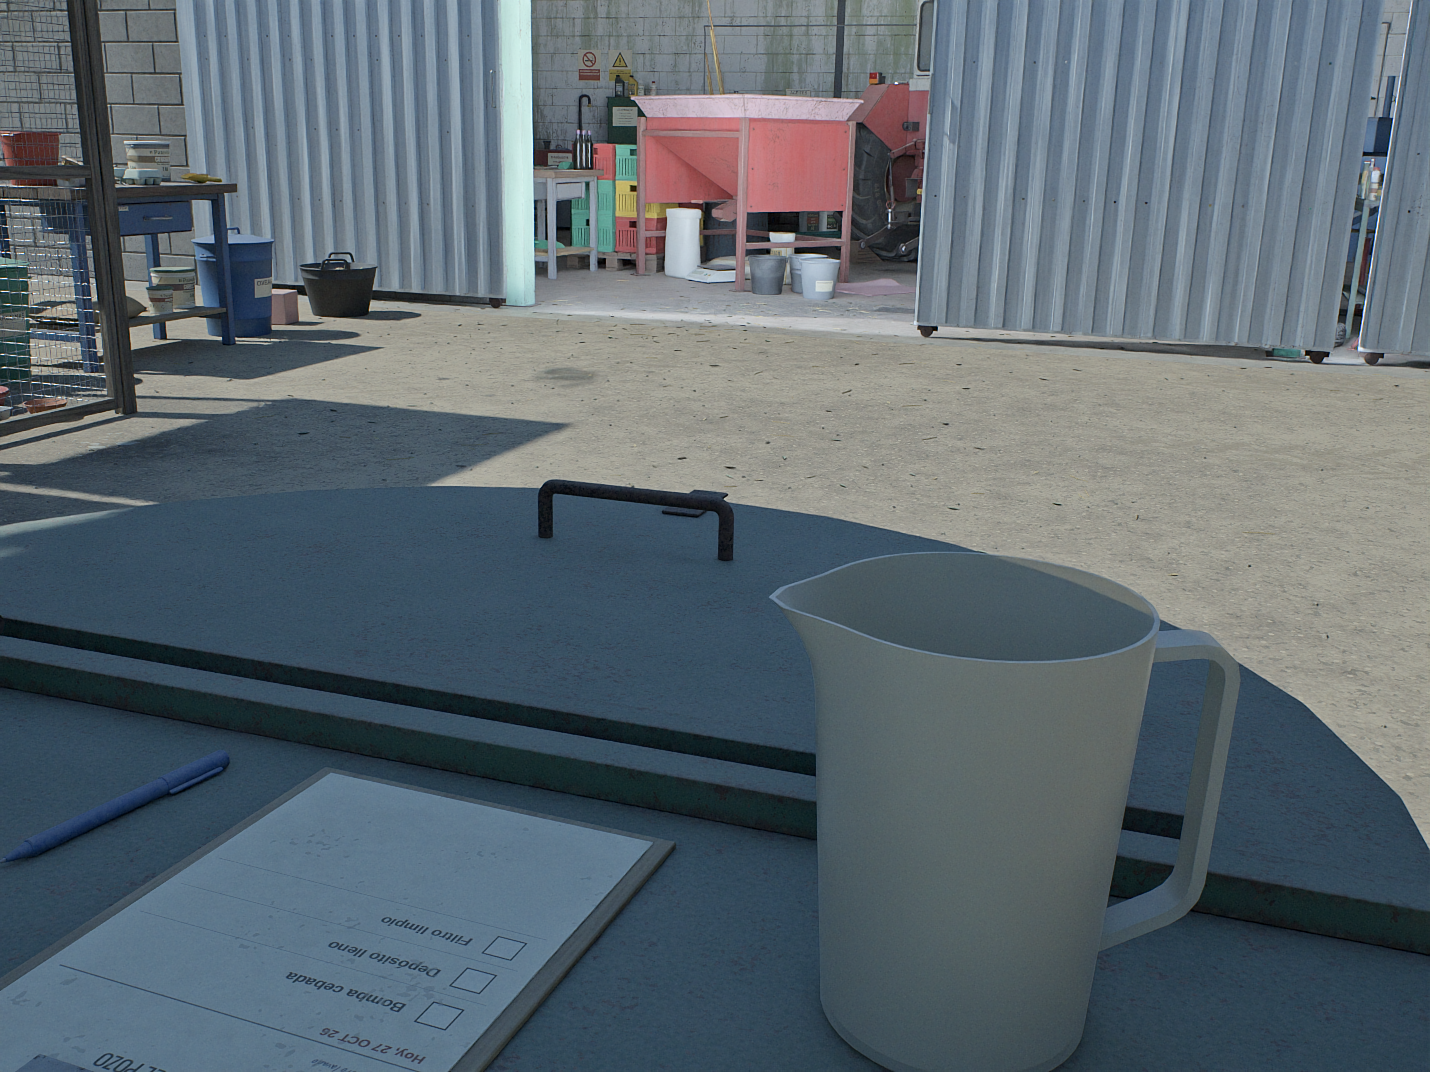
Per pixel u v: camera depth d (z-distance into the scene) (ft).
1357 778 2.744
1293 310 23.480
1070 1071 1.852
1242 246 23.486
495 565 3.972
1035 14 23.626
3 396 17.267
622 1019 1.940
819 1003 1.986
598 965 2.065
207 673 2.927
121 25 30.382
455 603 3.645
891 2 49.730
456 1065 1.816
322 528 4.301
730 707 3.019
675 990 2.008
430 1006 1.931
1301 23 22.333
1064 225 24.287
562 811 2.532
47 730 2.821
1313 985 2.055
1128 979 2.059
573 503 4.658
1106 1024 1.953
